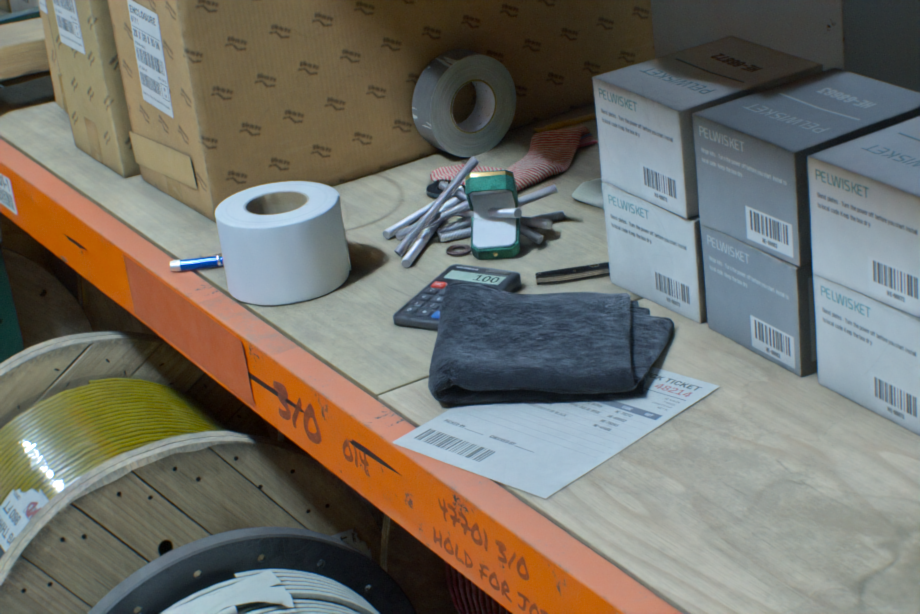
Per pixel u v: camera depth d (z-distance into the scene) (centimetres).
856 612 171.6
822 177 198.7
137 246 269.7
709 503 191.0
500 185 248.2
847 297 201.6
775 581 177.4
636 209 230.9
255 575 260.1
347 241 262.6
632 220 232.3
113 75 288.8
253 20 267.3
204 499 278.6
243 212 246.2
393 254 256.8
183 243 268.7
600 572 182.1
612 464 200.1
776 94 217.9
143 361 316.8
